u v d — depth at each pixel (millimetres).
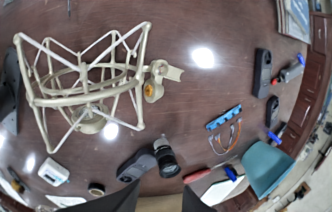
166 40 191
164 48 196
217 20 194
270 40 238
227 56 230
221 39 212
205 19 189
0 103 87
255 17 204
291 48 270
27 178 219
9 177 186
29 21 98
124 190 66
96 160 254
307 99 1026
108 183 298
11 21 72
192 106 257
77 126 124
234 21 201
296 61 301
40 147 199
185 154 314
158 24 177
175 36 192
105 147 245
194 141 301
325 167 879
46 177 208
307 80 1015
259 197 281
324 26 529
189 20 185
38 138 190
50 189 263
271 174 271
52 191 269
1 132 137
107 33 160
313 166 1157
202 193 468
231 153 378
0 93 89
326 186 699
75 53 148
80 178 268
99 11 143
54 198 284
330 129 906
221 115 289
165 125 259
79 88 85
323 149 1021
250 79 269
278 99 309
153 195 375
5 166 166
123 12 155
